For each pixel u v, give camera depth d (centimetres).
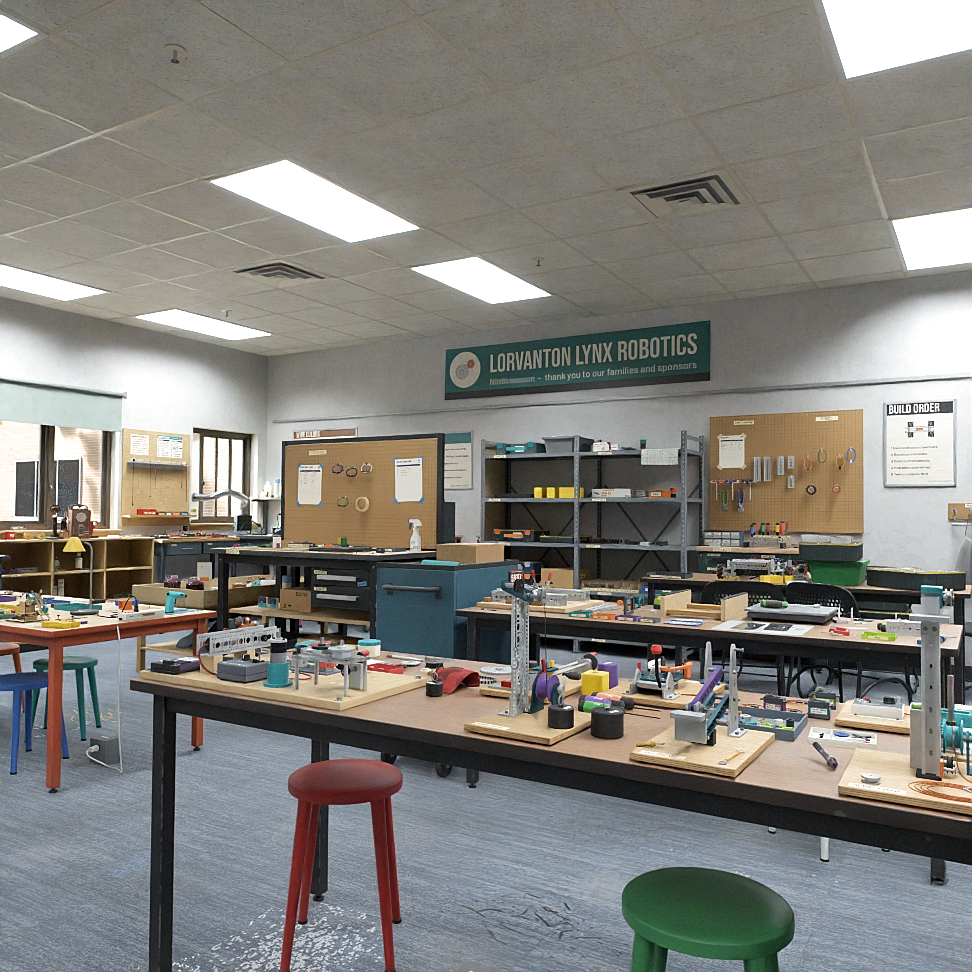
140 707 492.2
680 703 174.2
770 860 280.9
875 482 629.3
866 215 493.4
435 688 185.7
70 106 368.2
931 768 125.9
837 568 494.8
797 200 470.9
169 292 680.0
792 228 516.8
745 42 314.2
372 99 359.8
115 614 390.8
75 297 695.6
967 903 250.7
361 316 756.8
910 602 465.7
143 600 593.8
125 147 408.9
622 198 469.5
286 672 187.4
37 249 570.6
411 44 317.3
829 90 349.1
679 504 705.8
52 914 239.3
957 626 313.2
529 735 148.3
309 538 598.9
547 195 466.5
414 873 268.5
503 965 214.2
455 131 389.3
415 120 378.7
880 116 371.3
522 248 560.0
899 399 622.4
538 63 330.0
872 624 317.0
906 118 373.0
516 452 747.8
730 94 353.0
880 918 240.9
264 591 609.8
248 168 430.2
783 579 538.9
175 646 602.6
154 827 201.8
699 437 696.9
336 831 303.3
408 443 556.5
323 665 202.1
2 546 695.7
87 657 440.7
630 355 730.9
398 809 326.3
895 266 593.4
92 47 321.2
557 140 397.3
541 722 157.2
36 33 310.8
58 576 737.4
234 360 912.9
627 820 316.6
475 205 482.5
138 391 809.3
